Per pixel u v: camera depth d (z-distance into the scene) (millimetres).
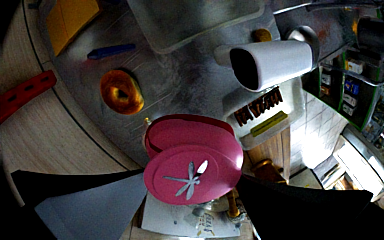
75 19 132
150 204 285
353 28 263
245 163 390
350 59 459
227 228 573
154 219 258
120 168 288
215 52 182
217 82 247
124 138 300
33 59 108
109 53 126
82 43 173
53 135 143
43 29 117
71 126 199
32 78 100
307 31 264
